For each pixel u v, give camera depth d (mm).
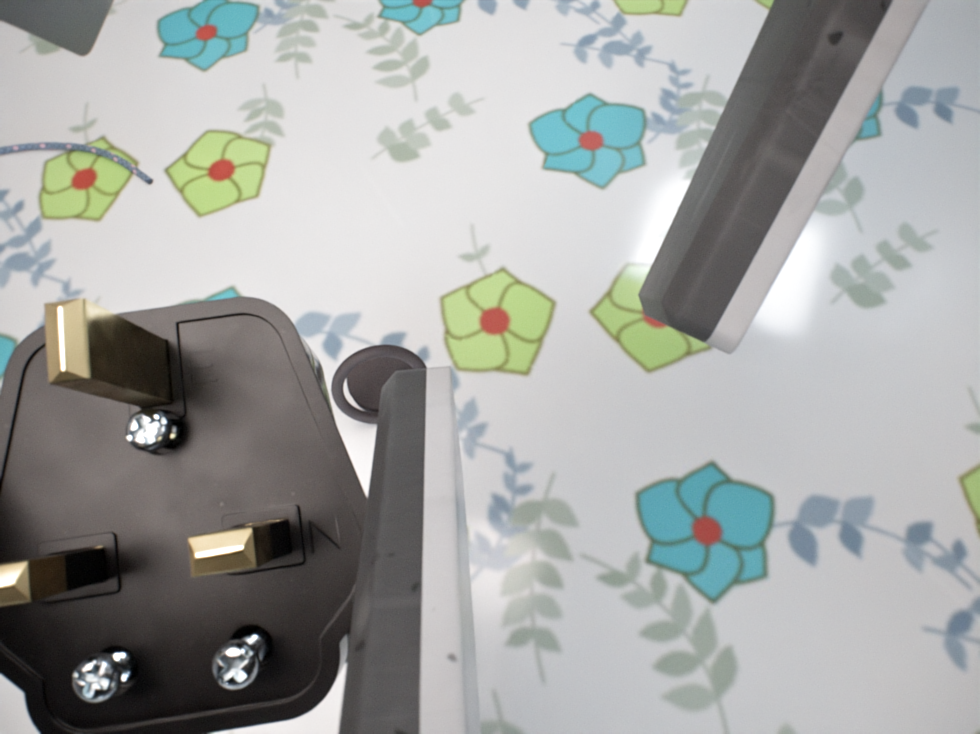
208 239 300
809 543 240
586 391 265
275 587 88
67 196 313
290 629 87
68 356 68
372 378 265
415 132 317
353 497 89
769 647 228
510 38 336
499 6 344
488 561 243
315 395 91
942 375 261
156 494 89
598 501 249
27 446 88
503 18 341
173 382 90
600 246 289
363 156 313
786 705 222
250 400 91
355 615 59
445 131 316
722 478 250
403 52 336
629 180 301
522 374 269
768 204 72
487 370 271
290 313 284
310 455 90
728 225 72
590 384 266
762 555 240
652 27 334
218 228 302
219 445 90
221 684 79
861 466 249
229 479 89
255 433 90
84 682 79
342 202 304
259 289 289
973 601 230
